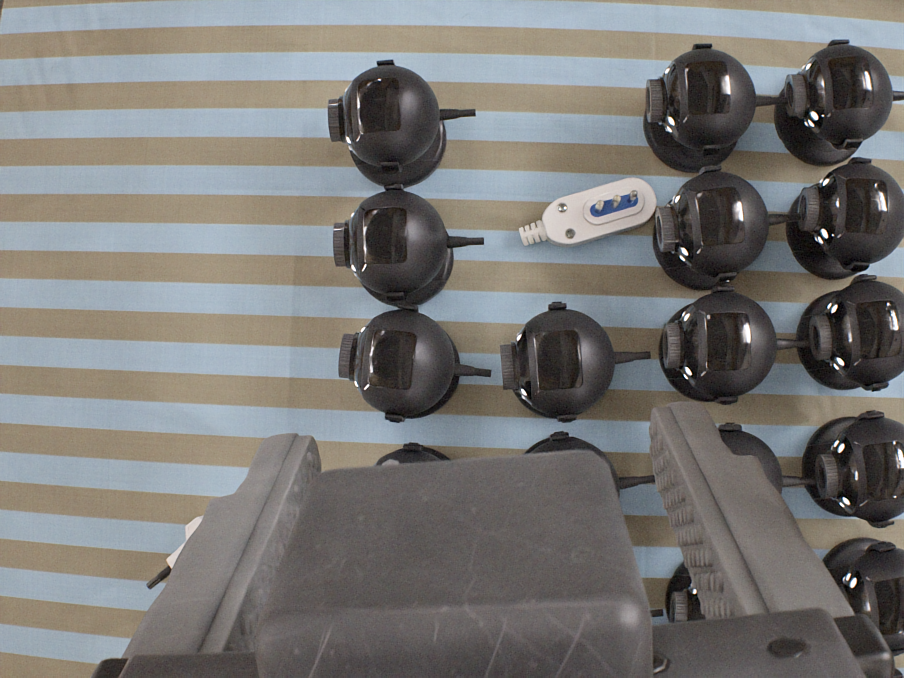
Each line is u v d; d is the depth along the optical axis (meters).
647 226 0.630
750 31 0.636
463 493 0.107
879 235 0.547
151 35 0.659
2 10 0.668
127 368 0.642
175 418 0.638
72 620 0.632
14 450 0.643
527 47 0.643
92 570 0.633
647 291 0.627
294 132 0.648
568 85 0.640
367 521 0.103
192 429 0.637
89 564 0.634
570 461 0.113
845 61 0.554
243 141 0.649
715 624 0.120
